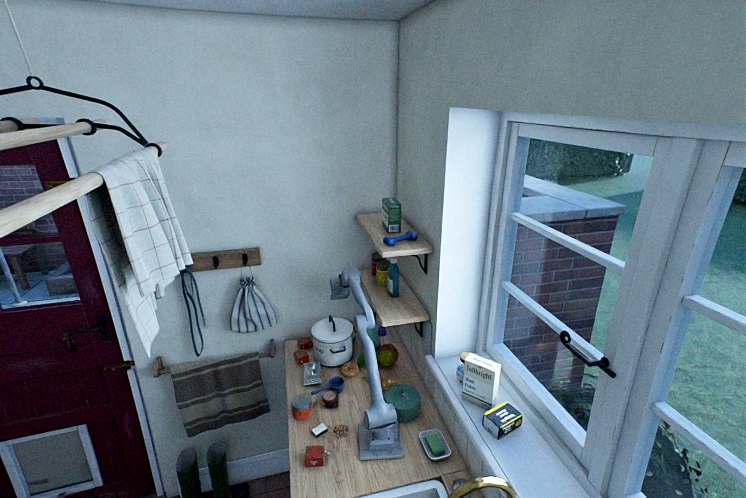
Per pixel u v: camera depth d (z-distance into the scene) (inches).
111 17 59.30
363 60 68.89
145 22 60.31
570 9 30.39
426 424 63.38
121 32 60.10
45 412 80.38
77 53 59.86
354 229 79.52
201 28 62.02
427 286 65.93
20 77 59.49
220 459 88.00
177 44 62.03
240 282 75.17
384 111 72.73
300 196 74.55
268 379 87.19
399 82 70.39
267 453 94.11
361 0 52.62
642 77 25.16
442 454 58.13
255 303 77.52
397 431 61.43
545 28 33.08
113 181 27.95
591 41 28.69
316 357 76.96
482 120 53.09
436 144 56.70
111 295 73.78
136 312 33.15
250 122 68.07
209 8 59.18
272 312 78.62
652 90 24.60
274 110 68.29
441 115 54.16
